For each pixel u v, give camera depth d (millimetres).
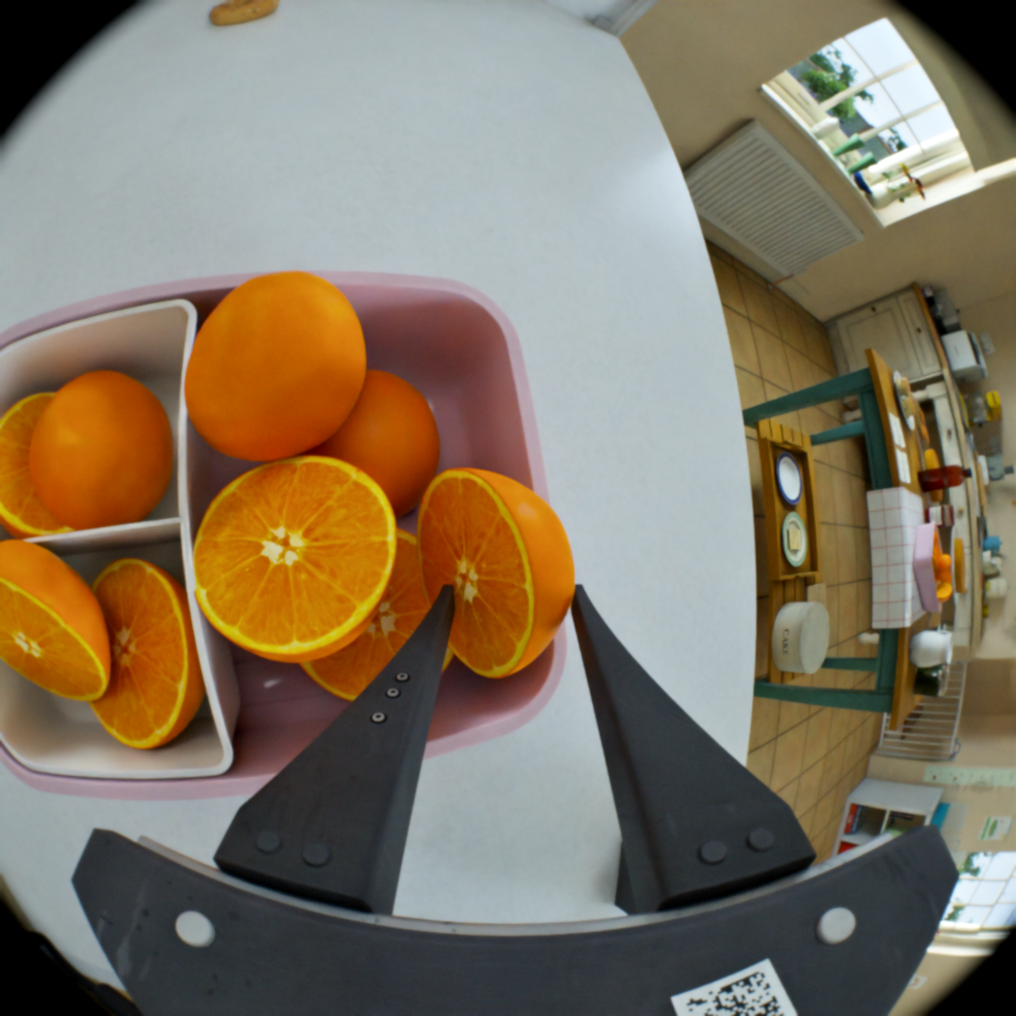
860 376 1038
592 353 285
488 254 259
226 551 123
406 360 213
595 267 300
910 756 2084
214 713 111
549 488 257
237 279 125
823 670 1960
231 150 180
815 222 1526
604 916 238
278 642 114
